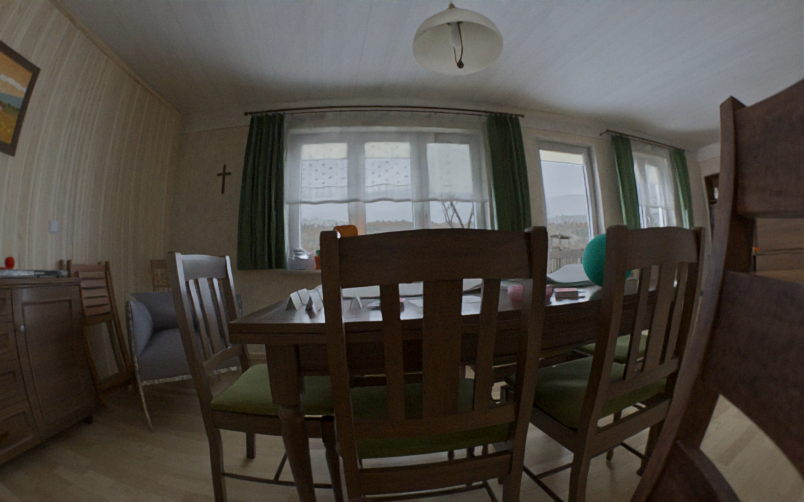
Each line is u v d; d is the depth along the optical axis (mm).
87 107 1287
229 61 1997
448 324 527
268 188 2645
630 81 2281
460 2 1624
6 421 380
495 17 1749
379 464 1154
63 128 1095
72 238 1296
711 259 190
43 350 742
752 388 108
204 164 2728
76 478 545
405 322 619
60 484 454
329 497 914
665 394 663
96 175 1512
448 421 548
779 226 2077
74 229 1315
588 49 1953
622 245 528
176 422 1296
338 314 503
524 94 2830
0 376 428
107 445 865
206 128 2743
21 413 487
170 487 768
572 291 771
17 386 514
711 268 188
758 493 336
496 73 2484
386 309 515
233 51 1886
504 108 3128
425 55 1282
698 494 113
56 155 1077
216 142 2754
